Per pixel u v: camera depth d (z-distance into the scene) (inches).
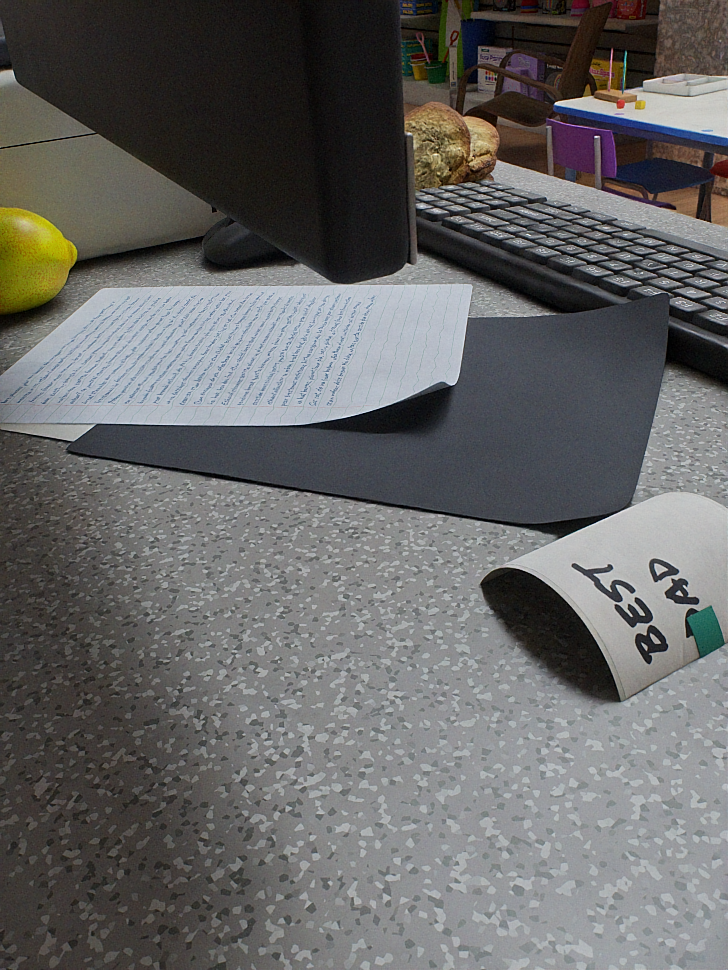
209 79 9.61
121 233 28.37
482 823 9.98
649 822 9.85
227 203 10.29
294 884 9.49
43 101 25.69
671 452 16.49
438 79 252.83
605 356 19.88
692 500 13.45
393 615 13.11
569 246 24.10
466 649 12.39
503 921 8.98
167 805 10.48
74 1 14.37
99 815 10.42
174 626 13.22
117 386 20.45
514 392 18.91
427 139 32.07
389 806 10.26
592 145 103.44
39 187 26.67
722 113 103.63
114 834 10.18
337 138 7.61
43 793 10.74
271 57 7.95
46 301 25.12
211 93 9.68
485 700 11.56
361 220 8.03
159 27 10.67
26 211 24.57
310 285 25.60
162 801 10.53
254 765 10.90
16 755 11.28
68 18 15.16
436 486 15.95
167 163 12.13
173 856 9.88
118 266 28.36
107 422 18.89
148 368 21.19
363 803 10.32
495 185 30.72
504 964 8.61
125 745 11.31
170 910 9.33
